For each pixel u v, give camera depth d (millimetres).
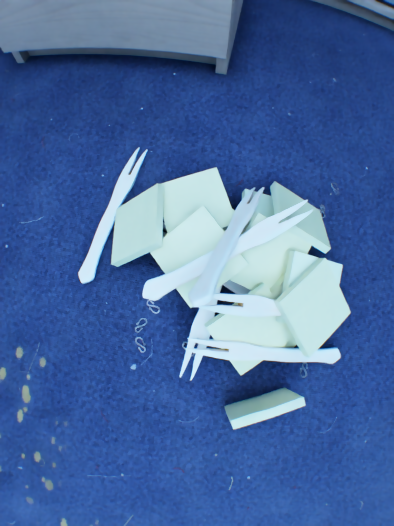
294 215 368
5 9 347
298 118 466
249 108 469
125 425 366
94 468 350
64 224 427
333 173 443
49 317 398
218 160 447
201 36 393
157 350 389
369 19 541
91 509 333
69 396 374
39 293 405
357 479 339
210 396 375
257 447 358
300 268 348
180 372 345
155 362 385
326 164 447
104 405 372
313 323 335
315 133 460
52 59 505
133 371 382
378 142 459
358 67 500
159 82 483
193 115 466
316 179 441
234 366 357
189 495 342
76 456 354
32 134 464
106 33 408
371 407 365
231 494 341
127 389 377
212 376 381
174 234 358
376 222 426
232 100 473
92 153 452
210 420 368
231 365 384
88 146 455
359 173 444
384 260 413
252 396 374
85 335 393
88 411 369
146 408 371
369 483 335
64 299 403
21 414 364
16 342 389
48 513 328
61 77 492
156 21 376
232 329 347
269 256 361
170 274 332
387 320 393
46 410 368
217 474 349
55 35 414
